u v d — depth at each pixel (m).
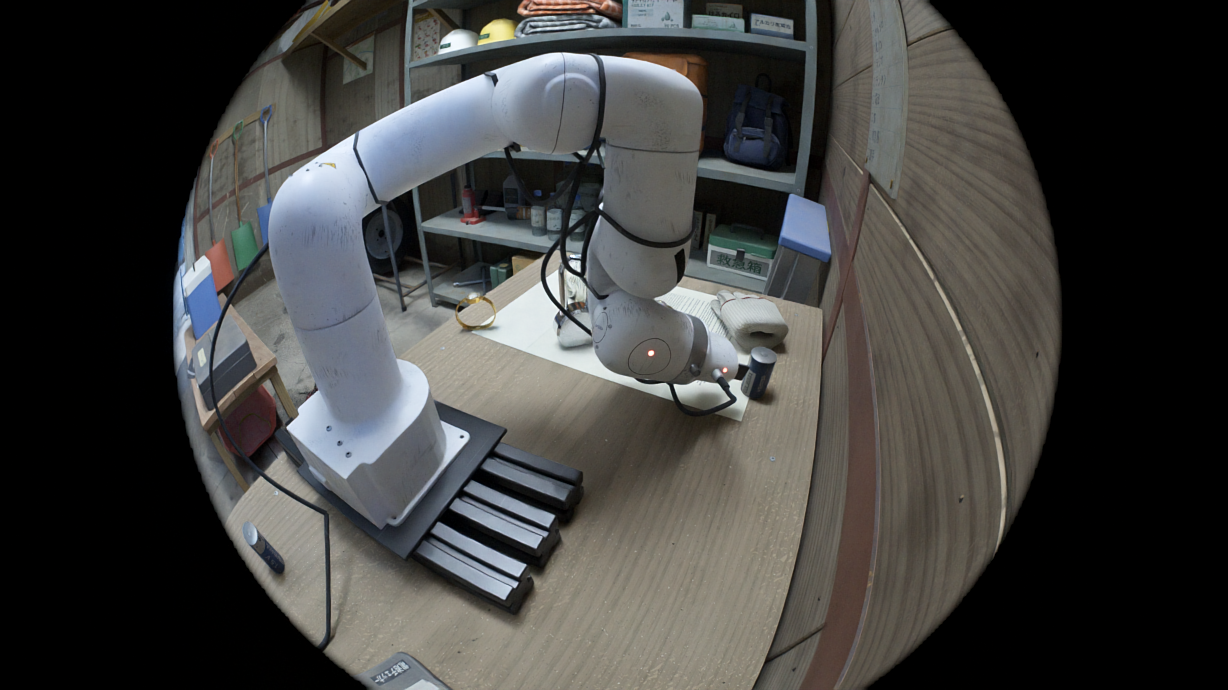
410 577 0.291
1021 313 0.090
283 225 0.196
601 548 0.343
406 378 0.349
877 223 0.398
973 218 0.146
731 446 0.452
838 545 0.244
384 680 0.161
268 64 1.624
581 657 0.246
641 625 0.275
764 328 0.585
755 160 1.343
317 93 2.442
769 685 0.196
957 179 0.167
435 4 1.445
